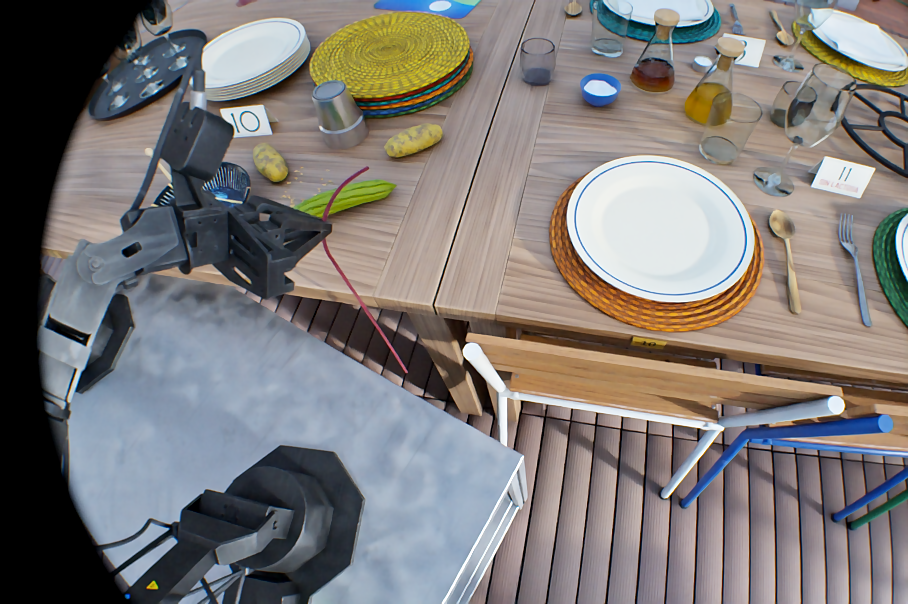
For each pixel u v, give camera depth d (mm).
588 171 699
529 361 583
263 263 315
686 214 636
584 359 509
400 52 791
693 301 571
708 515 1127
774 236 635
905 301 572
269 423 627
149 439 609
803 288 591
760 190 681
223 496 445
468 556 545
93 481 570
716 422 803
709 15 908
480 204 665
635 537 1104
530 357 554
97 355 660
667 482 1170
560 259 605
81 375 648
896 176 708
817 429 588
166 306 726
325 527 538
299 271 606
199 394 647
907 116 763
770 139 743
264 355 680
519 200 668
